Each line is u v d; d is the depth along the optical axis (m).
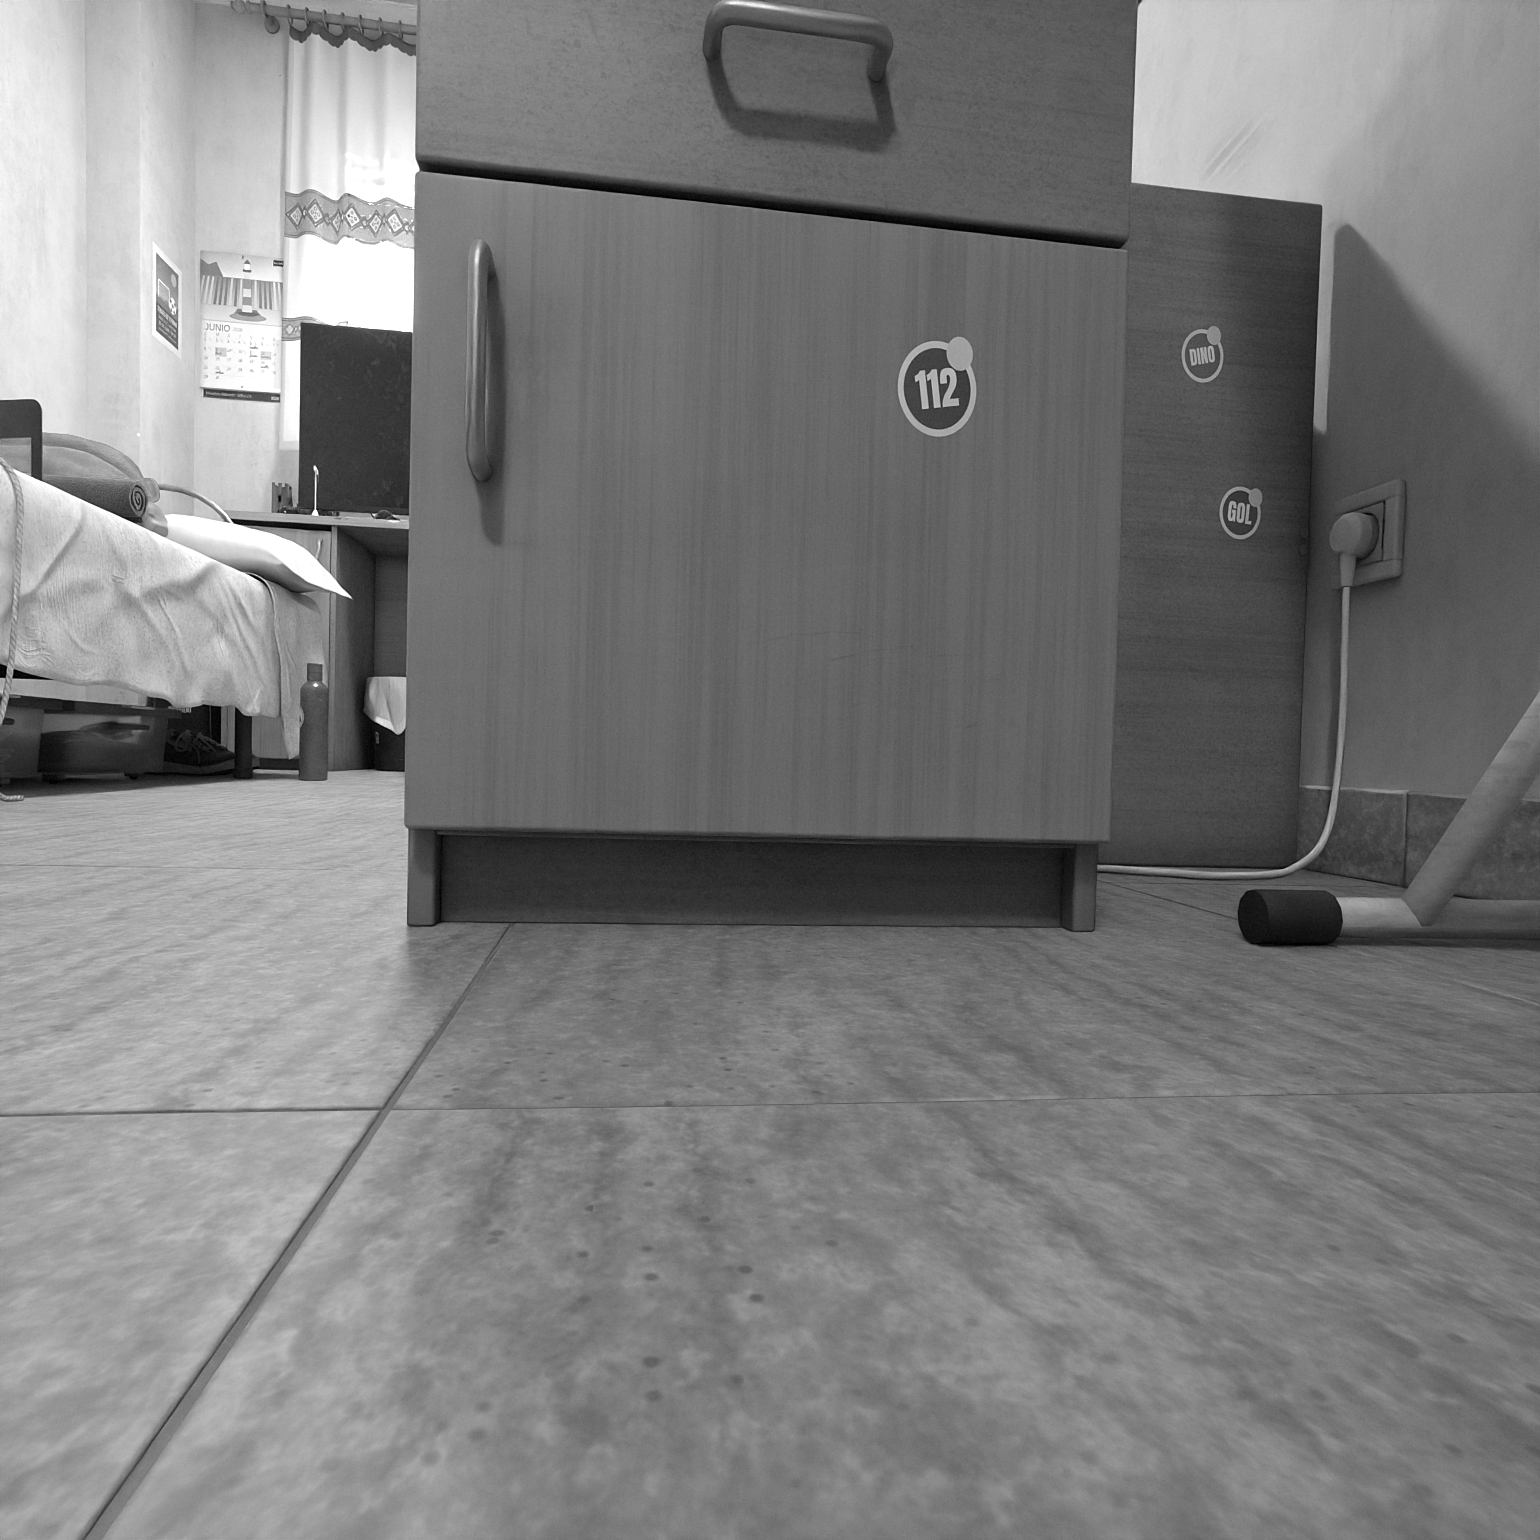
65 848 0.819
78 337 3.031
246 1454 0.134
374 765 3.587
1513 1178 0.240
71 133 2.982
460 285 0.496
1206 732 0.965
